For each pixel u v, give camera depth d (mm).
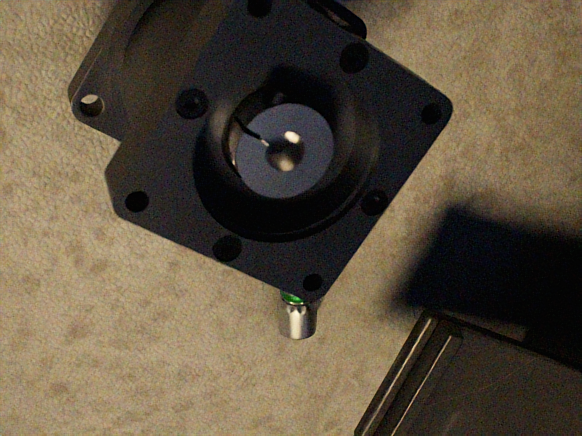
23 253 266
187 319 295
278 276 183
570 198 319
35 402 292
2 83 241
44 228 264
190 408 312
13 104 245
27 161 253
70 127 252
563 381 276
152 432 312
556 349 324
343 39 163
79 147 256
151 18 192
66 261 272
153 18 191
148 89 175
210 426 319
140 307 287
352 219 182
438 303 324
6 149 250
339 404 332
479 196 307
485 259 321
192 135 163
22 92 244
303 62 174
